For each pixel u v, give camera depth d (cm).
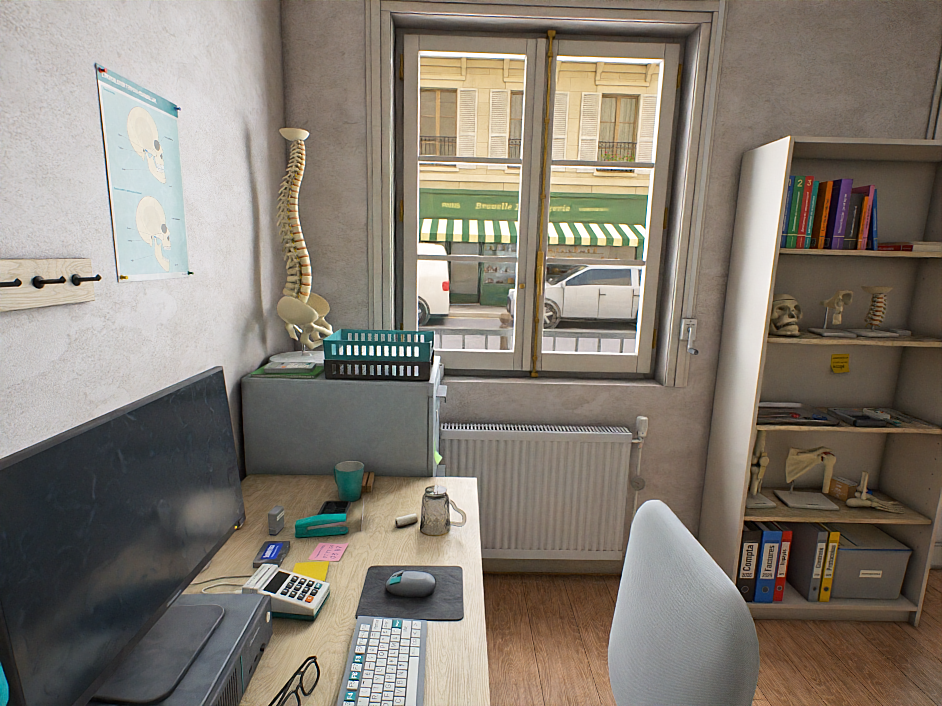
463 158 225.9
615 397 237.5
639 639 96.5
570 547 238.4
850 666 200.5
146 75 120.6
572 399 237.3
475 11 206.0
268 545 131.3
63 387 97.4
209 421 97.6
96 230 105.2
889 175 218.3
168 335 131.6
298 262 193.0
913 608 222.2
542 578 248.8
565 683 188.2
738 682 70.9
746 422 209.5
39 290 89.4
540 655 200.9
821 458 223.9
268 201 196.5
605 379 246.8
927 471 218.7
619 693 105.0
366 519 148.2
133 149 115.9
